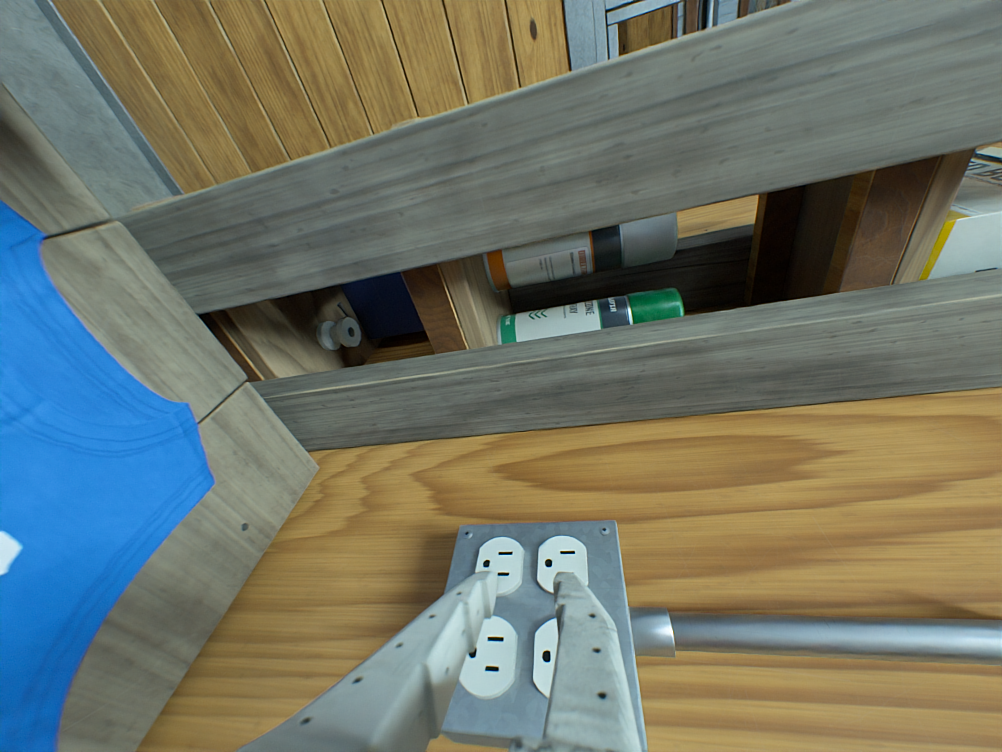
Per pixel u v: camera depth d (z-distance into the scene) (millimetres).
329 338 503
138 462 241
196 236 289
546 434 374
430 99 915
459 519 318
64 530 204
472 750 198
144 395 249
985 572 206
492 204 250
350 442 424
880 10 177
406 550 306
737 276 457
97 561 216
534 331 406
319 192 258
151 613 239
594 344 321
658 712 192
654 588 239
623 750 53
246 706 241
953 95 192
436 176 244
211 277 310
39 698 188
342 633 264
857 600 209
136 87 971
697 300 482
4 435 188
